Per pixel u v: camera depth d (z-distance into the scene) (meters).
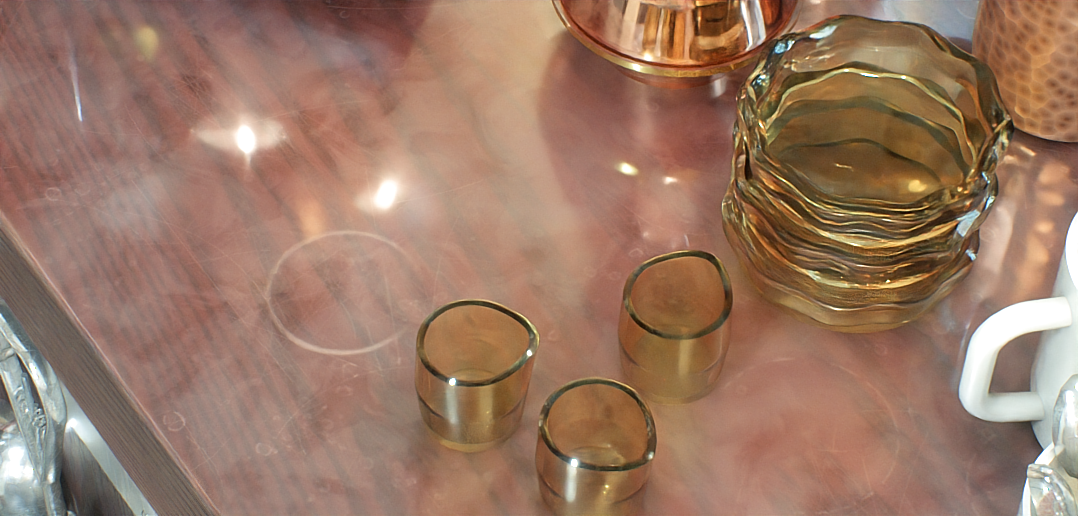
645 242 1.016
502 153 1.044
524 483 0.943
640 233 1.019
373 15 1.092
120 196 1.026
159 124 1.051
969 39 1.091
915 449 0.956
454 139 1.049
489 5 1.098
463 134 1.050
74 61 1.072
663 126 1.055
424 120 1.055
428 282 1.001
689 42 1.025
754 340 0.987
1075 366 0.904
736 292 1.001
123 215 1.020
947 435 0.960
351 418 0.960
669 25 1.022
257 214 1.021
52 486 1.182
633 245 1.015
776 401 0.969
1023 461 0.953
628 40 1.030
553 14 1.095
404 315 0.991
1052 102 1.032
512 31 1.088
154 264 1.004
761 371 0.977
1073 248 0.895
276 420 0.958
